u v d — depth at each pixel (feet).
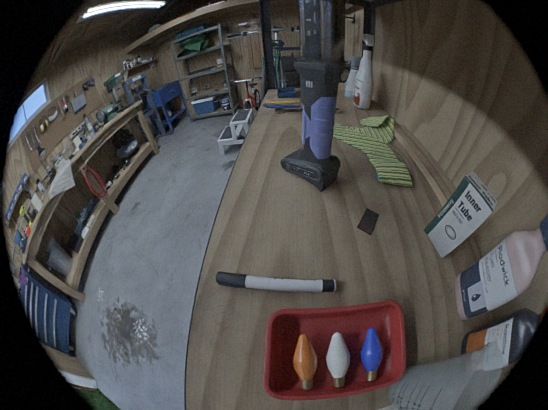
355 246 0.674
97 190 3.760
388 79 1.497
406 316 0.455
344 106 1.709
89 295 2.533
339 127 1.296
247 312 0.526
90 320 1.986
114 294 2.835
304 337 0.412
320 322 0.483
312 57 0.476
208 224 4.413
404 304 0.488
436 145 0.989
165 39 5.778
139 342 2.165
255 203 0.849
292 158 0.913
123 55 4.124
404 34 0.890
